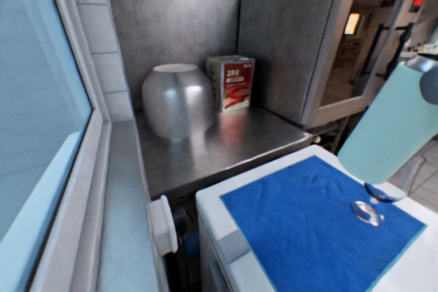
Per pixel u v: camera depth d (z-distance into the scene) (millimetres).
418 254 365
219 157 655
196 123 781
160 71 739
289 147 734
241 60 966
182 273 937
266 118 945
